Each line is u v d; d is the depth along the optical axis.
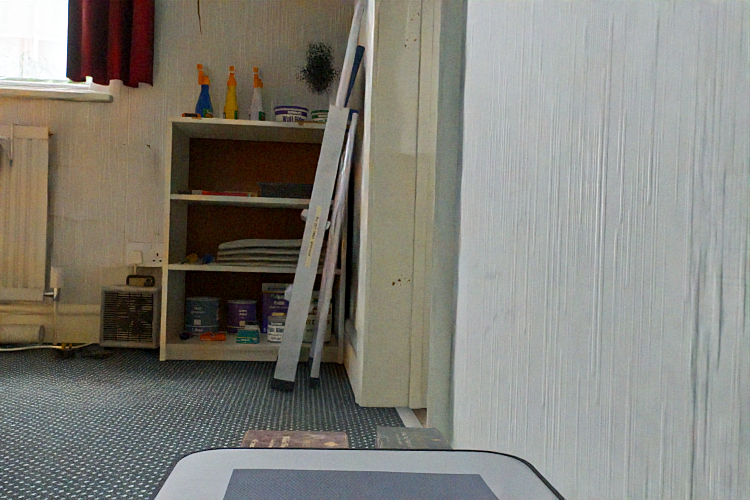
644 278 0.350
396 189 1.753
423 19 1.745
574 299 0.439
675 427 0.318
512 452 0.555
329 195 1.904
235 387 1.933
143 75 2.560
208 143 2.669
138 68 2.557
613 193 0.388
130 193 2.670
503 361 0.586
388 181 1.751
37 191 2.559
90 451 1.328
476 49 0.717
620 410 0.372
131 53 2.571
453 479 0.353
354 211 2.374
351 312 2.362
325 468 0.360
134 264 2.616
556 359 0.466
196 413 1.635
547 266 0.489
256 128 2.394
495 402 0.606
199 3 2.688
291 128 2.369
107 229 2.663
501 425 0.587
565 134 0.463
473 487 0.341
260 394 1.855
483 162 0.673
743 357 0.271
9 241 2.547
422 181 1.747
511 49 0.593
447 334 0.791
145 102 2.673
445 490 0.335
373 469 0.362
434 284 0.791
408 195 1.756
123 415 1.598
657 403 0.334
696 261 0.304
